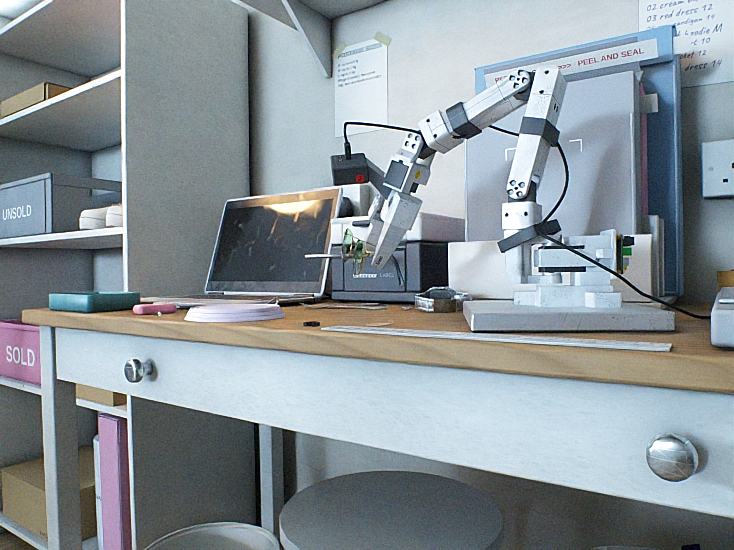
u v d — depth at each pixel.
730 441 0.366
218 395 0.664
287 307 0.887
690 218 0.880
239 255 1.137
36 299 1.719
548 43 1.004
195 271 1.288
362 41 1.241
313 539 0.698
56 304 0.866
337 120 1.284
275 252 1.082
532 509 1.039
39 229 1.405
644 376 0.374
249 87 1.451
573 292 0.559
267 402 0.617
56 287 1.772
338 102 1.282
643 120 0.761
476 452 0.474
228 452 1.369
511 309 0.539
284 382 0.601
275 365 0.609
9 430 1.647
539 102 0.560
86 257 1.857
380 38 1.211
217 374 0.664
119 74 1.152
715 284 0.862
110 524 1.220
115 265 1.797
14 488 1.533
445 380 0.490
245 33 1.420
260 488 1.459
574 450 0.426
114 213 1.259
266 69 1.414
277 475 1.342
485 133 0.804
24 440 1.683
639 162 0.720
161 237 1.211
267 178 1.419
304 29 1.212
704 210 0.868
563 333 0.492
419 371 0.505
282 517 0.762
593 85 0.716
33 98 1.467
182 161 1.258
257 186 1.440
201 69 1.302
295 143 1.362
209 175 1.323
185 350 0.699
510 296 0.768
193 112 1.283
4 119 1.480
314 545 0.683
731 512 0.366
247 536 1.094
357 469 1.274
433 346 0.467
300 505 0.801
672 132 0.791
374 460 1.246
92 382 0.831
